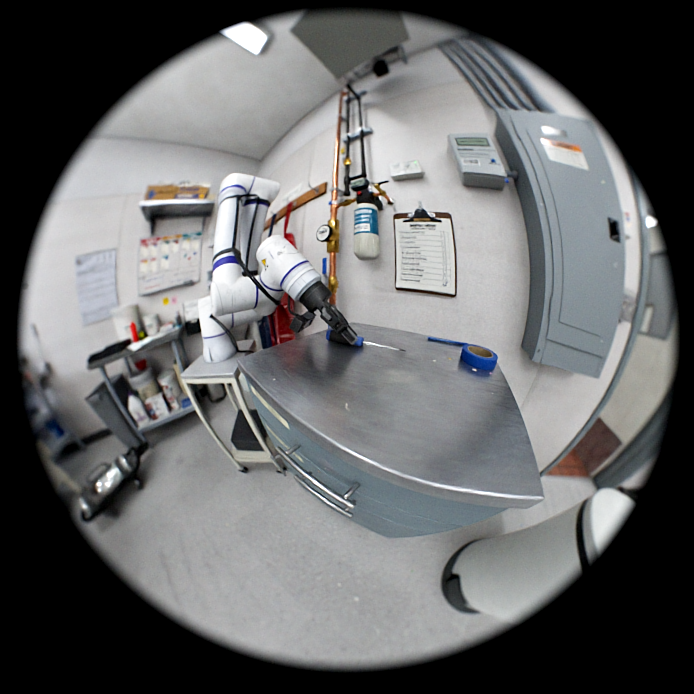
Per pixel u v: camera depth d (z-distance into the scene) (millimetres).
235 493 420
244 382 1472
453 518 74
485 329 385
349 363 323
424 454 115
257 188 357
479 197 233
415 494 105
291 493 555
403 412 183
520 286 258
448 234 367
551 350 156
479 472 70
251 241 493
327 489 148
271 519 344
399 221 452
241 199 314
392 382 254
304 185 644
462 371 267
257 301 392
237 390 469
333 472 197
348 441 143
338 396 221
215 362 504
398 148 288
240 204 317
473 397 185
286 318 886
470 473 74
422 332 536
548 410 192
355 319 695
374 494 152
